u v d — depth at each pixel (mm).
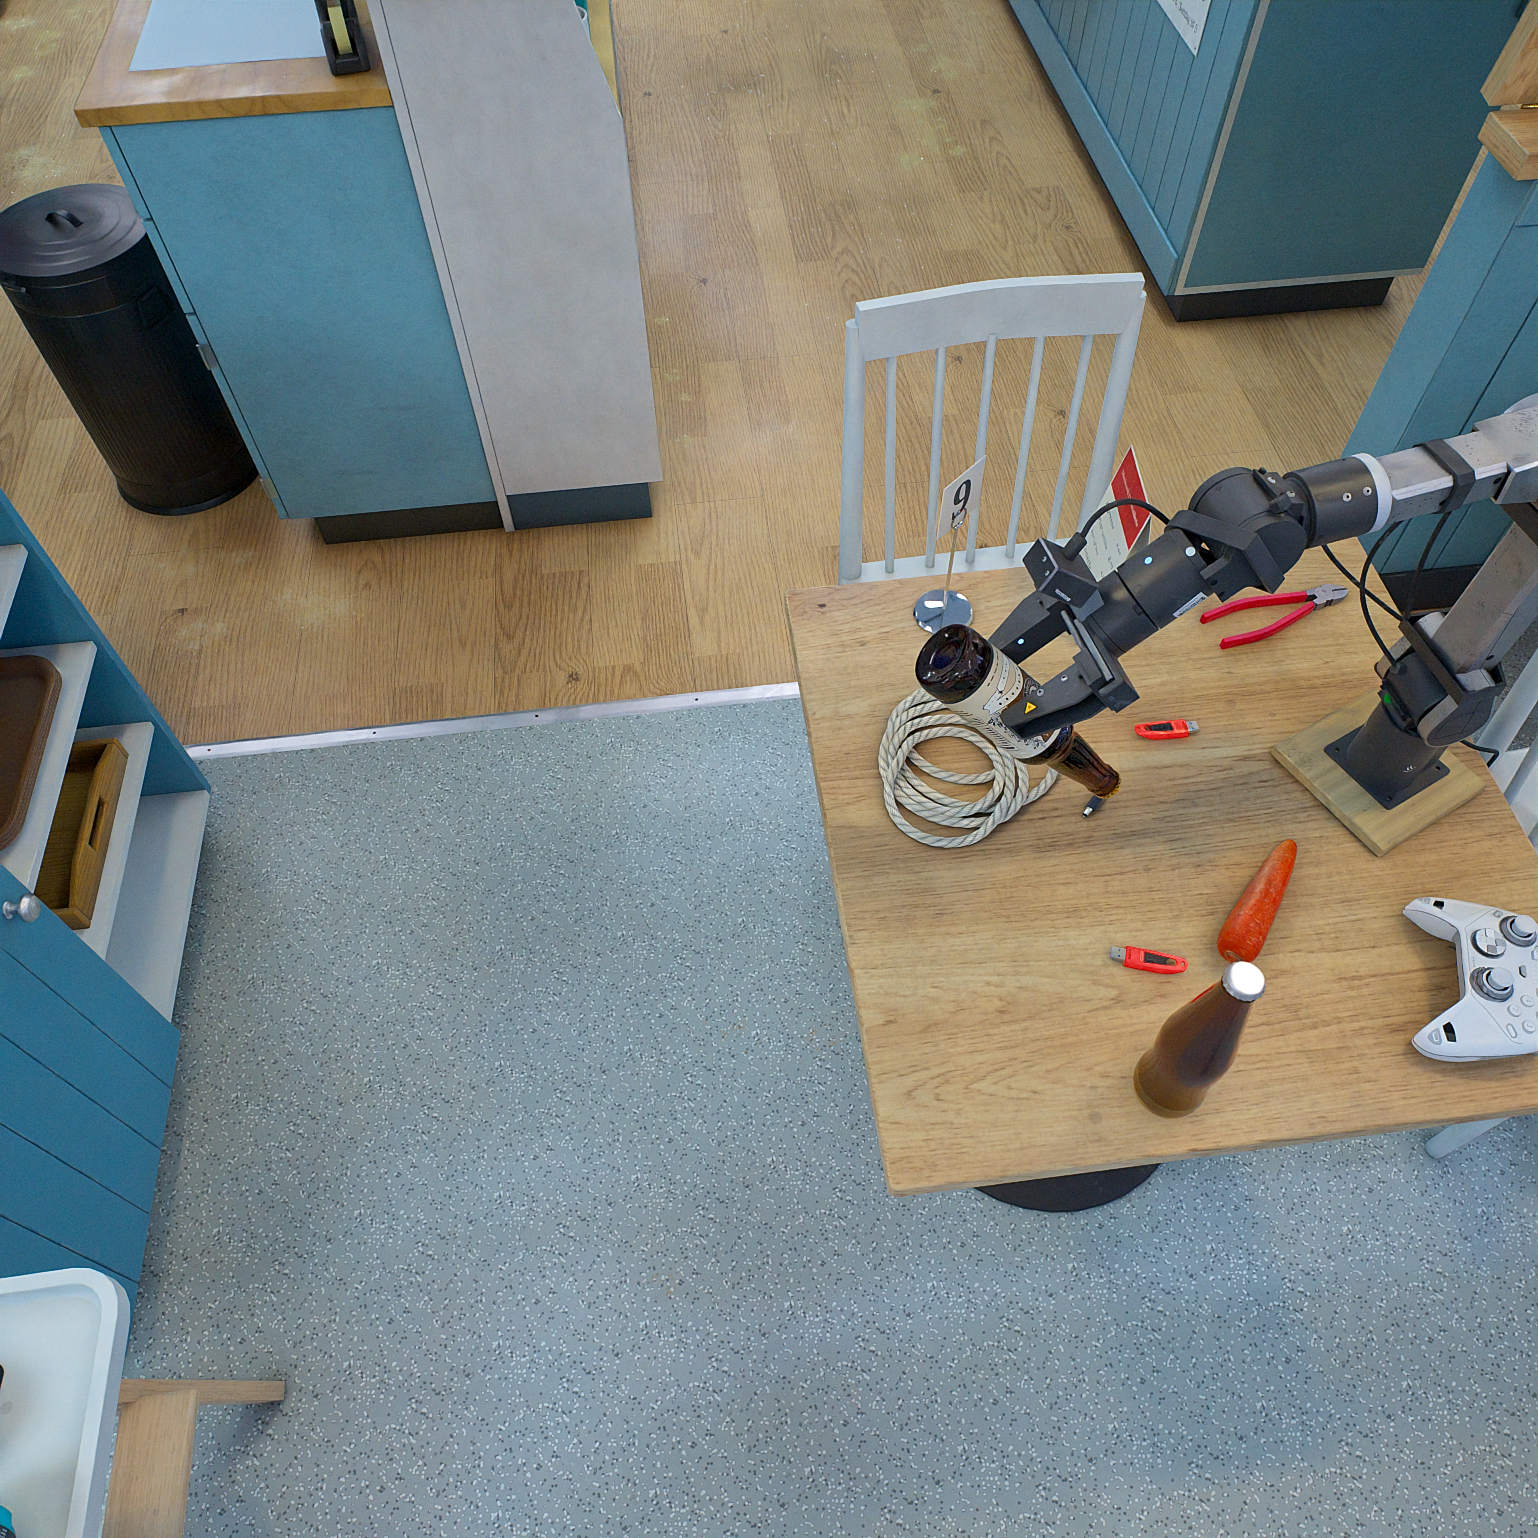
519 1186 1744
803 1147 1772
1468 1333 1619
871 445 2661
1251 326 2893
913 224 3159
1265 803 1229
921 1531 1496
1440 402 1936
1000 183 3269
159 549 2498
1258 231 2706
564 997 1912
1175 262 2745
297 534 2519
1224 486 867
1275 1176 1741
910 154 3359
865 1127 1788
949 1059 1076
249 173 1862
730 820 2101
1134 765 1258
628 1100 1815
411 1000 1912
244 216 1915
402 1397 1588
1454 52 2427
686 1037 1872
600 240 2013
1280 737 1276
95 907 1673
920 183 3273
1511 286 1767
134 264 2169
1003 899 1168
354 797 2136
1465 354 1861
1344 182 2633
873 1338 1623
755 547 2483
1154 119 2787
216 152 1830
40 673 1640
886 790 1225
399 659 2319
